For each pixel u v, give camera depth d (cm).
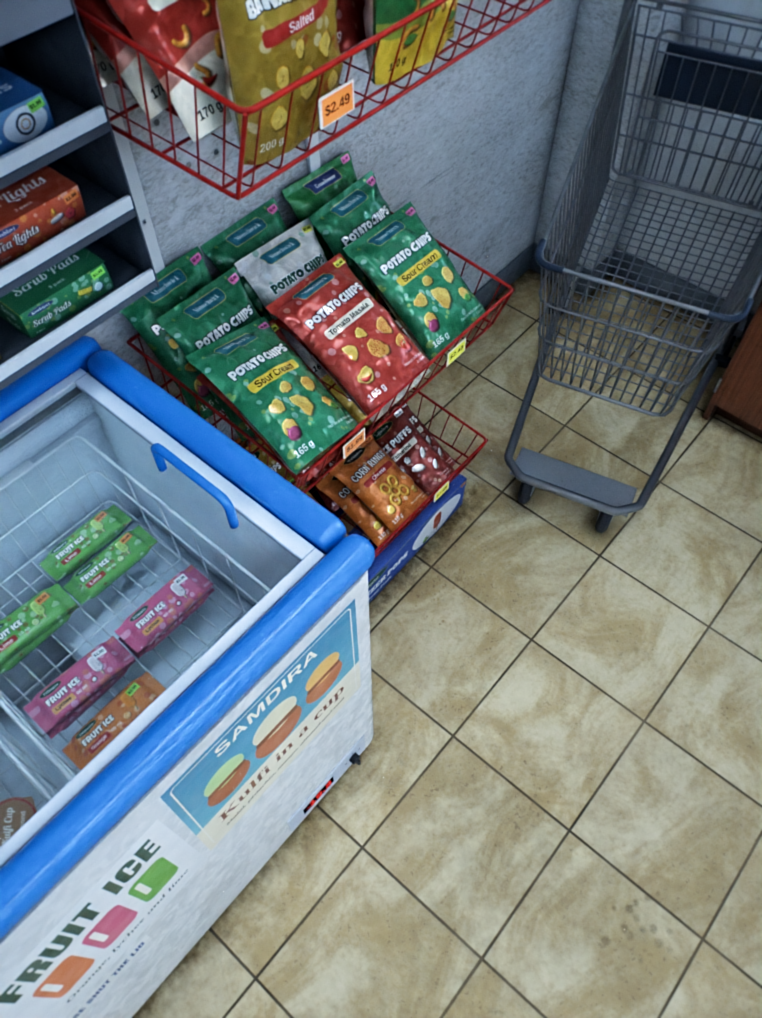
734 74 172.0
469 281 232.8
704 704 177.5
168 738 89.2
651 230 239.1
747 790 167.0
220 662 94.5
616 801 165.8
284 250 143.1
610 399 154.6
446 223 203.7
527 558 199.0
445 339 144.6
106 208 97.6
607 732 174.0
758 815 164.1
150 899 111.3
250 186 87.1
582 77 206.3
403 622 189.2
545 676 181.4
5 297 101.5
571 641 186.2
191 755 94.0
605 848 160.7
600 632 187.5
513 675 181.6
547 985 147.3
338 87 85.6
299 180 149.9
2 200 94.1
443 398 229.2
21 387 119.4
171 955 136.9
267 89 82.7
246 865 142.7
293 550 105.1
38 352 101.4
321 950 150.7
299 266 143.3
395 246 142.4
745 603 191.7
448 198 197.7
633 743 172.7
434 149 181.0
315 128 92.8
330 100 85.6
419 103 167.2
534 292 254.6
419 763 170.4
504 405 227.6
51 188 95.4
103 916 100.7
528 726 174.9
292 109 86.8
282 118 86.3
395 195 179.1
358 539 104.0
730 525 204.3
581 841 161.4
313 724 126.0
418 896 155.8
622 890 156.3
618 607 191.2
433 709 177.1
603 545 201.0
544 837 161.9
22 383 119.7
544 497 209.5
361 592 109.1
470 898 155.6
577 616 189.9
